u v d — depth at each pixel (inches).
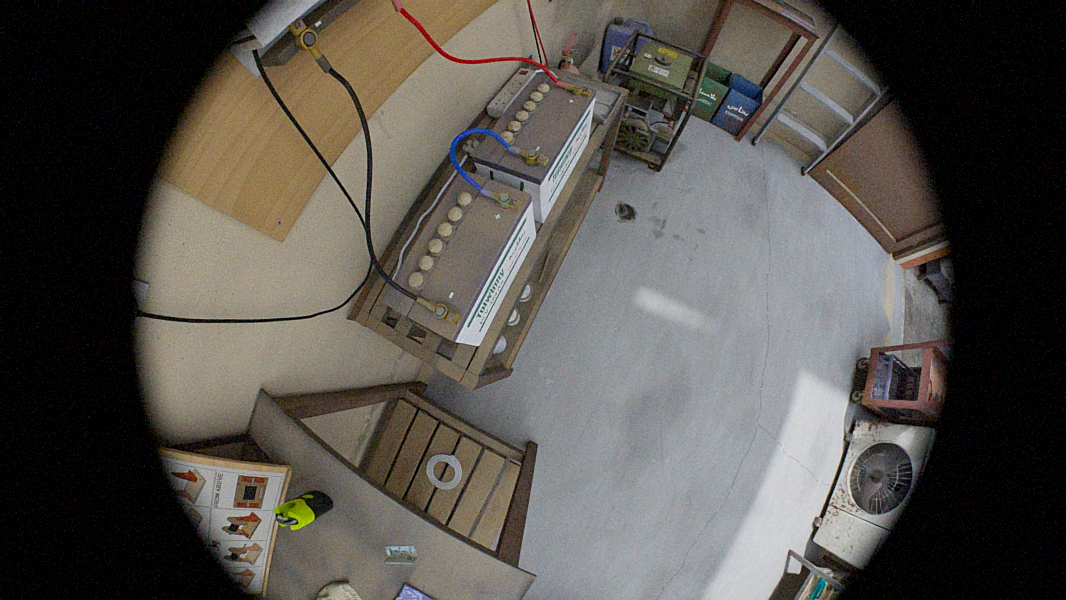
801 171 56.26
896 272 50.18
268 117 10.62
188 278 10.00
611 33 51.55
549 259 46.83
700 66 44.47
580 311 50.68
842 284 50.08
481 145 21.48
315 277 20.28
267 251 15.08
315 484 15.81
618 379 47.97
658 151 55.53
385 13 12.94
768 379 46.73
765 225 53.48
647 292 51.05
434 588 14.22
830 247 52.09
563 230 47.92
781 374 46.78
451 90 24.55
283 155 12.80
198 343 11.57
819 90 40.97
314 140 14.32
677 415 46.25
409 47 16.62
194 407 11.73
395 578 14.34
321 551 14.61
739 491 42.52
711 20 41.89
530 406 47.47
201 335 11.71
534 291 45.82
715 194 55.22
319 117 13.74
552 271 46.65
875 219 48.55
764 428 44.80
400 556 14.71
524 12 26.35
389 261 27.64
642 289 51.19
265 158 11.76
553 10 31.09
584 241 53.49
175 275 9.10
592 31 47.26
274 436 16.55
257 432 16.59
